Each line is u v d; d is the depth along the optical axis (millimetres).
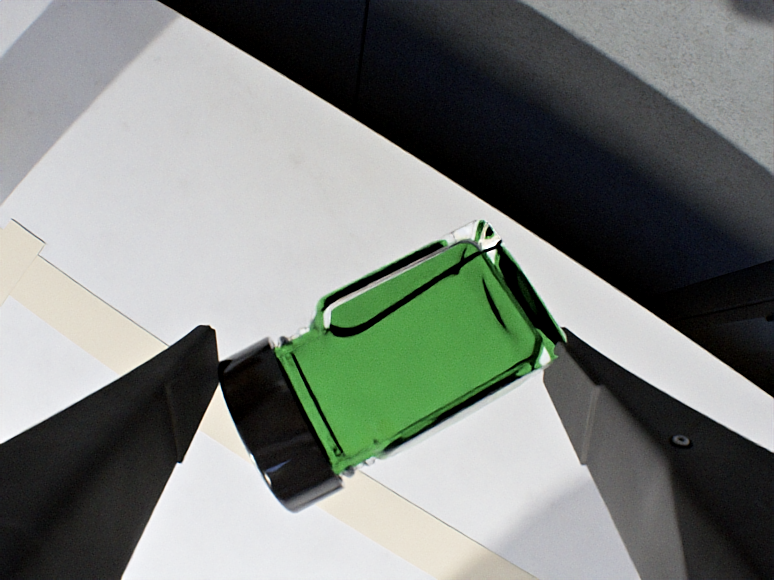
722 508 66
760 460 75
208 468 255
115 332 261
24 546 59
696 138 416
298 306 274
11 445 77
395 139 714
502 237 292
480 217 293
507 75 482
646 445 84
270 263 276
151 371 105
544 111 497
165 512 249
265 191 282
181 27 293
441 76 538
